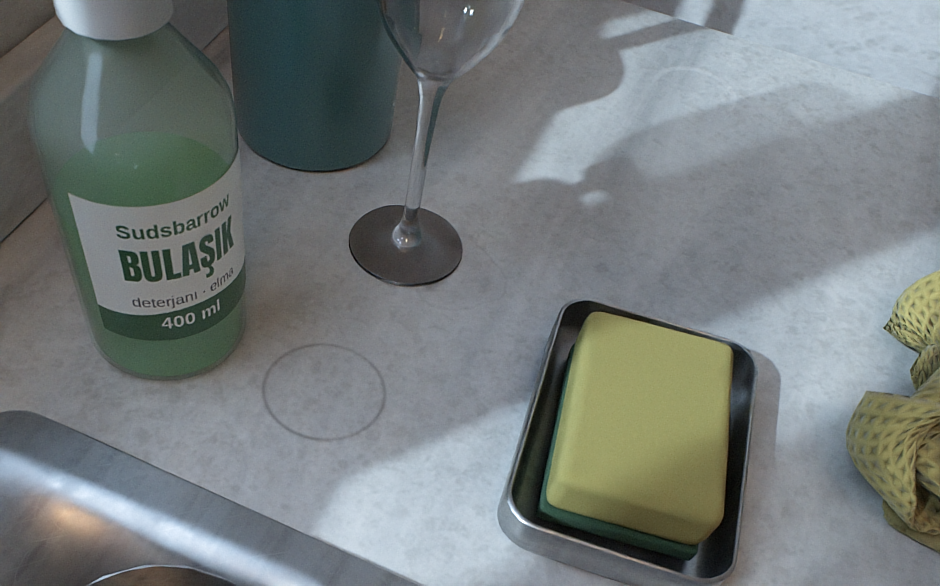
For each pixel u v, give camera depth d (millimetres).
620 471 302
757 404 370
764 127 479
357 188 428
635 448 308
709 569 319
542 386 362
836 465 356
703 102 488
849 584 326
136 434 340
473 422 354
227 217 298
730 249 423
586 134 464
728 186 449
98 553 308
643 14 534
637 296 401
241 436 343
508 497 310
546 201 432
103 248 288
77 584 301
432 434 350
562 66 497
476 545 323
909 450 308
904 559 333
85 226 282
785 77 507
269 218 412
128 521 316
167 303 310
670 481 301
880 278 419
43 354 358
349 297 387
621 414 316
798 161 464
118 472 327
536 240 416
